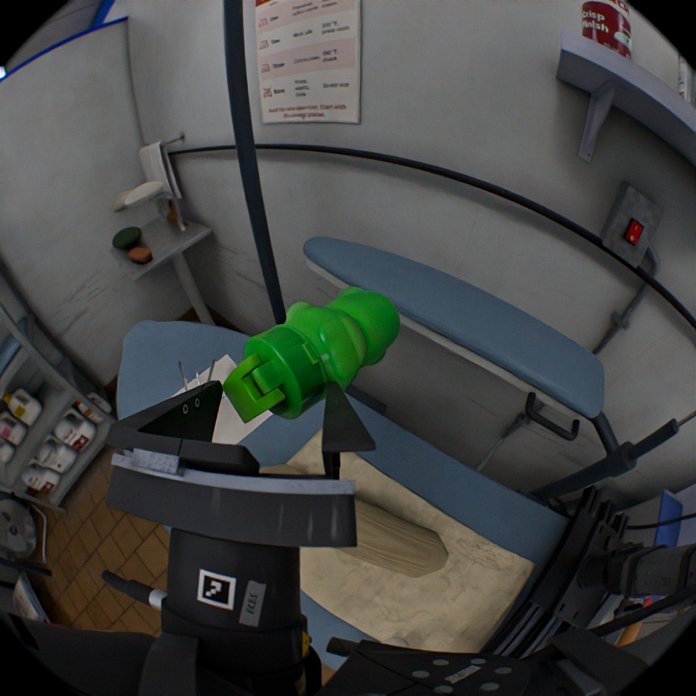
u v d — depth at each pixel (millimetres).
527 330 349
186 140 727
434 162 405
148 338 575
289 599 67
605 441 288
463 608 248
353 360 196
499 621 218
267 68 390
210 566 61
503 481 971
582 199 278
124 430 86
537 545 295
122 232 901
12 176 320
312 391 174
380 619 250
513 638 177
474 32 177
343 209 607
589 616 146
